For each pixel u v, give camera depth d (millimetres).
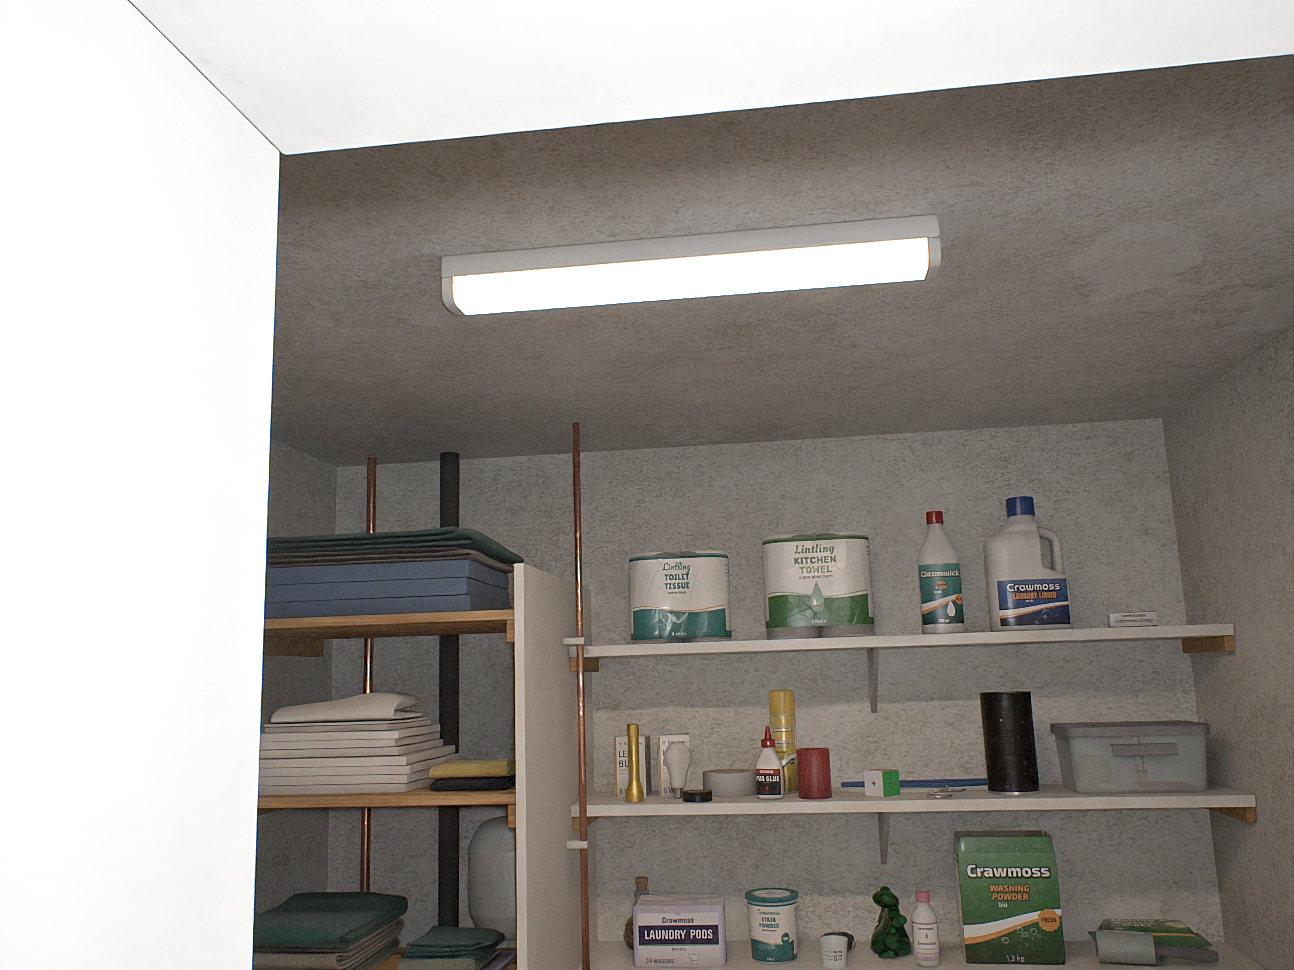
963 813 2318
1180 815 2259
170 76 253
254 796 273
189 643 248
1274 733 1917
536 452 2560
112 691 219
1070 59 270
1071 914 2255
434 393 2013
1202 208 1296
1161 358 1931
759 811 2128
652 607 2297
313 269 1398
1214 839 2231
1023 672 2352
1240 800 2012
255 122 288
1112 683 2322
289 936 1895
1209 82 1013
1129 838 2265
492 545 2106
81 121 219
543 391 2022
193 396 255
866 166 1161
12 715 191
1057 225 1332
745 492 2506
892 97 1022
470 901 2229
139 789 226
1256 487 1935
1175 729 2078
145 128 242
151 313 240
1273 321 1739
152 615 234
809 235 1301
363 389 1970
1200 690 2263
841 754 2374
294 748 1997
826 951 2102
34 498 200
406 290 1483
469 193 1195
